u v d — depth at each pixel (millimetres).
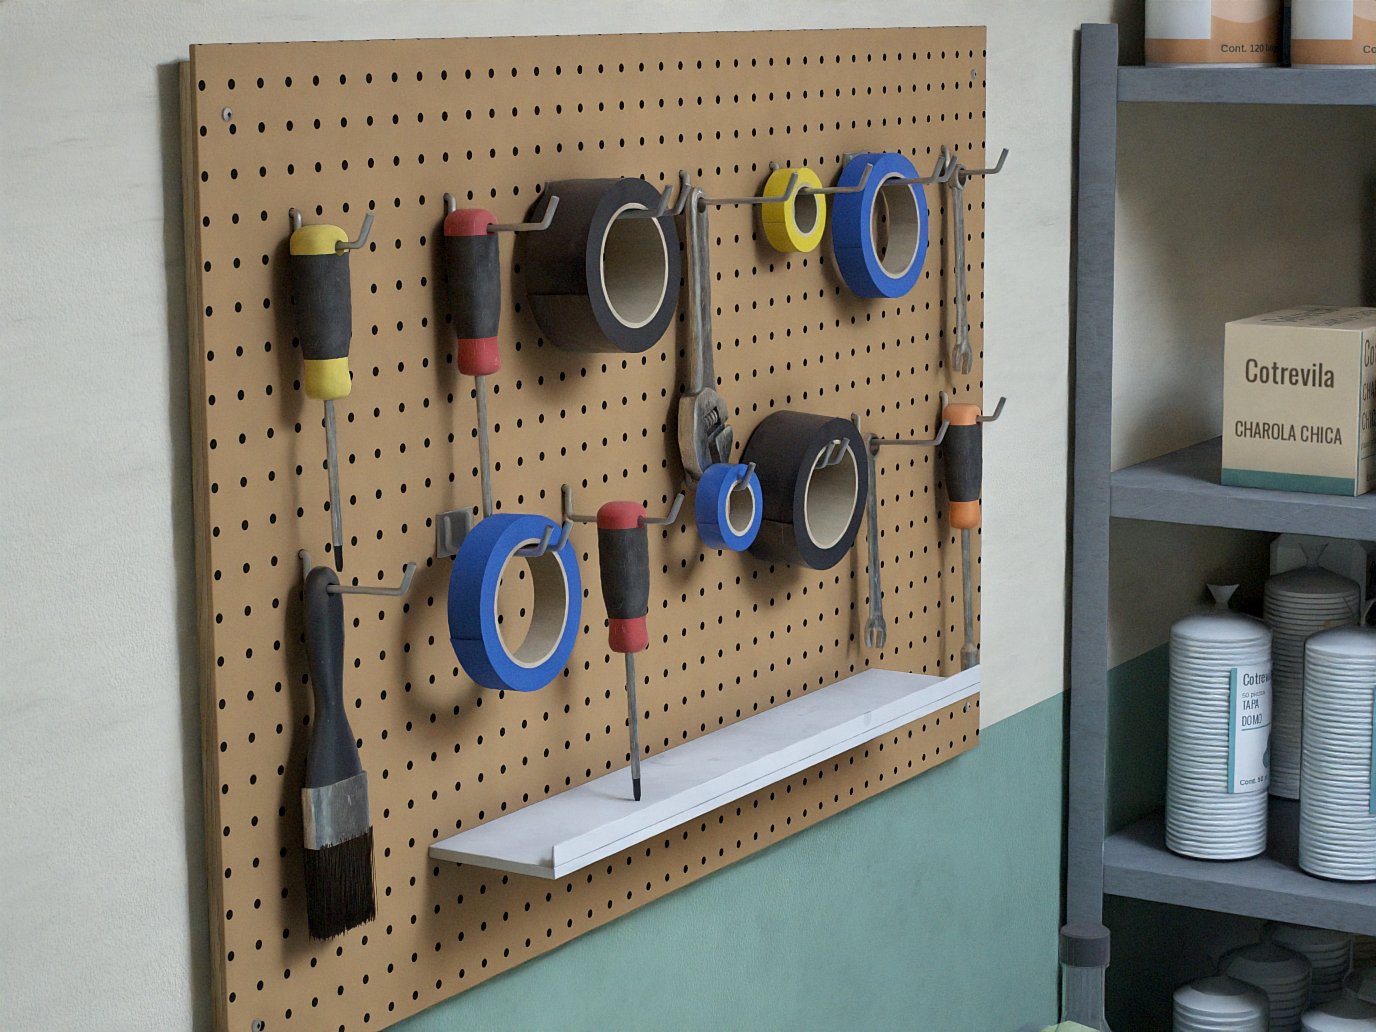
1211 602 3109
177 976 1753
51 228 1612
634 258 2003
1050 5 2657
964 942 2668
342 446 1806
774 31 2202
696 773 2092
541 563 1918
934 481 2486
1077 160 2733
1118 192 2818
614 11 2062
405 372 1854
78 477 1647
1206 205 3007
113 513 1673
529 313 1963
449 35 1903
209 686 1741
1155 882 2780
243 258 1713
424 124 1849
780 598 2281
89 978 1688
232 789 1745
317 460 1787
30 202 1597
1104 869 2806
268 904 1782
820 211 2224
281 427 1755
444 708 1919
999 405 2453
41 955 1653
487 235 1857
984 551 2635
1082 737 2795
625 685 2102
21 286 1597
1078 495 2761
